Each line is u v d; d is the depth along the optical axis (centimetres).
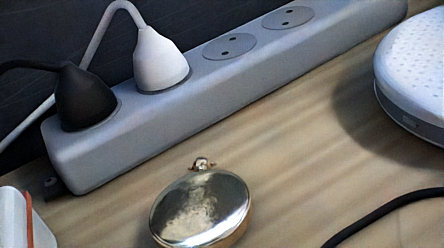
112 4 24.4
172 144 24.9
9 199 17.0
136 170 24.4
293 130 23.8
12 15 24.5
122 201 22.4
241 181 19.6
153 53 23.6
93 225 21.5
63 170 22.0
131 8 23.9
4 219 15.9
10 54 25.3
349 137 22.1
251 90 26.2
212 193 19.0
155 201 19.9
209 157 23.7
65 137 22.8
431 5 32.3
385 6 29.2
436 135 19.1
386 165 19.8
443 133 18.7
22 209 17.2
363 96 24.8
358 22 28.5
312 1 30.1
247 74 25.5
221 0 31.0
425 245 15.9
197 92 24.3
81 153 22.1
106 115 23.2
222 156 23.4
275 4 33.6
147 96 24.4
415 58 21.7
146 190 22.7
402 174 19.1
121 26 28.0
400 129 21.6
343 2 28.5
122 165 23.7
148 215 21.0
